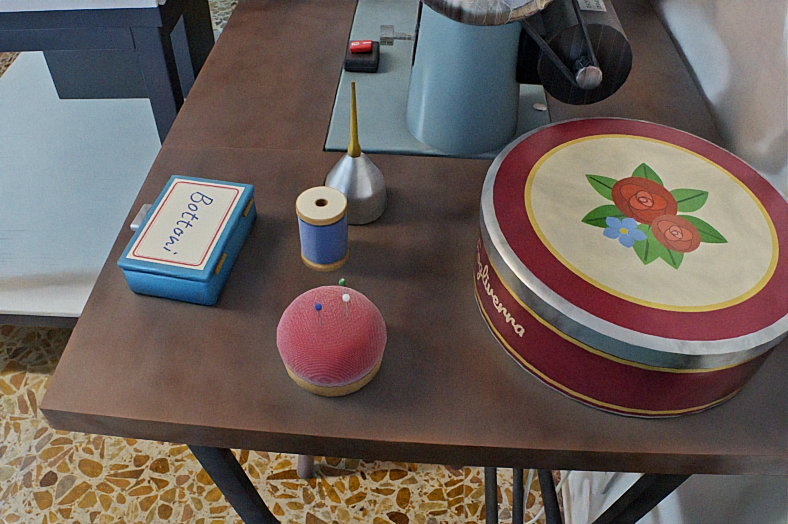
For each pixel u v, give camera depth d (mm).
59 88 1481
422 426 339
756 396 352
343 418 342
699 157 394
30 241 1175
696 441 333
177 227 398
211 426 337
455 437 335
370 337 336
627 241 341
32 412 1181
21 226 1202
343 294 342
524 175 377
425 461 348
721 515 501
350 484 1106
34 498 1065
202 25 1496
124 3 648
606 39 425
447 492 1098
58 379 353
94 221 1214
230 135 511
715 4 563
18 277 1113
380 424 340
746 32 505
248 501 518
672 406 332
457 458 343
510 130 497
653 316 306
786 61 445
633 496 476
